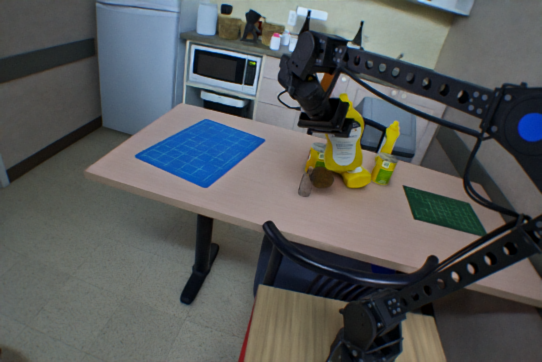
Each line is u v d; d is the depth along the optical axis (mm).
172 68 2229
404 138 1750
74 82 2232
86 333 1211
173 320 1350
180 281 1534
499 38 1464
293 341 626
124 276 1491
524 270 884
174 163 1049
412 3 2186
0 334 1117
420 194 1165
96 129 2666
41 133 2053
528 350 853
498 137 293
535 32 1187
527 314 898
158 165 1022
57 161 2174
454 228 1012
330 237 875
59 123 2203
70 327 1215
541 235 278
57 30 1912
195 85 2315
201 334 1320
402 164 1368
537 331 842
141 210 1912
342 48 500
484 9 1686
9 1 1528
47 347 1123
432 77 367
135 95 2383
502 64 1396
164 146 1131
